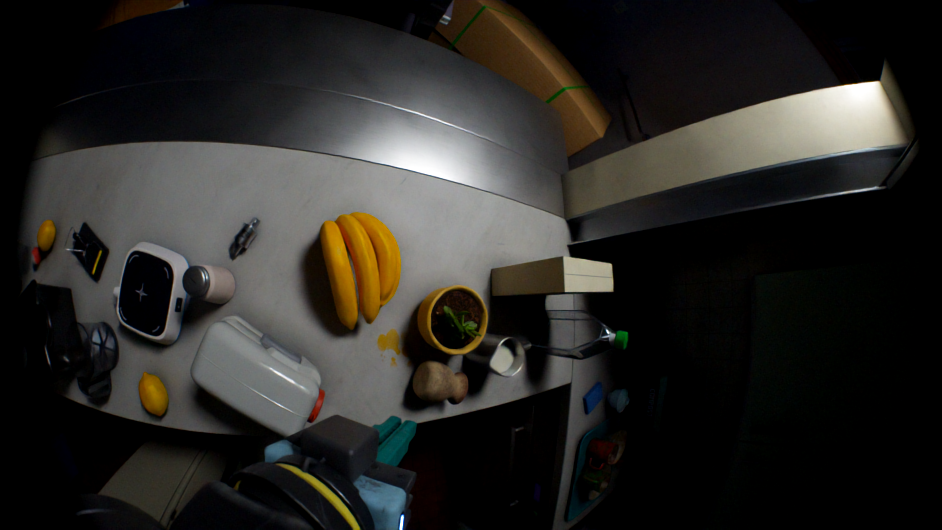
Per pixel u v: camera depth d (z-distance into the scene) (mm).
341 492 77
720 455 632
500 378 571
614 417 869
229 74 254
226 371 197
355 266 346
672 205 514
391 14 709
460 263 534
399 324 452
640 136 1081
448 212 526
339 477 84
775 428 342
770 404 380
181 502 172
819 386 248
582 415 753
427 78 514
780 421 334
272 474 61
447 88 545
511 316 601
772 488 268
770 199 302
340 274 322
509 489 815
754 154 295
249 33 255
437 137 522
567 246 746
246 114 293
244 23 239
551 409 800
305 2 492
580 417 746
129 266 150
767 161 272
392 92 463
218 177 274
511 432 842
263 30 274
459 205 542
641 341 1053
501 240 601
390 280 387
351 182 416
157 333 179
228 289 268
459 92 565
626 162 575
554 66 810
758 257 633
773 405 370
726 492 401
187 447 337
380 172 447
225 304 284
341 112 402
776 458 302
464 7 666
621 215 640
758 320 462
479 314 467
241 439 651
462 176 552
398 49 471
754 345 473
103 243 120
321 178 384
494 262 584
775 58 344
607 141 1259
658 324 1011
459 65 573
